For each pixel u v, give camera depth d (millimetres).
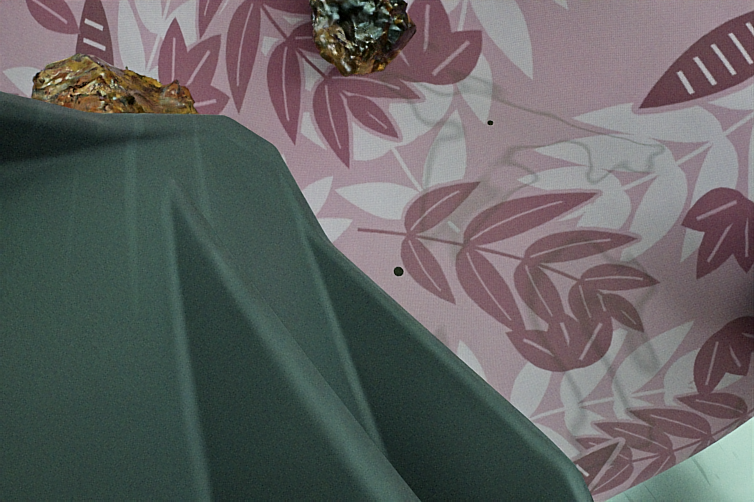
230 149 77
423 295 272
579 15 215
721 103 212
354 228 268
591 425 277
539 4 217
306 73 247
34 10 263
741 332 243
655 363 259
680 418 265
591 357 265
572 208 243
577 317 259
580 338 263
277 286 62
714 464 271
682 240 236
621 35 213
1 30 271
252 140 87
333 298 67
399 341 58
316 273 70
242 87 255
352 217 266
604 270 249
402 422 54
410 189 256
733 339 245
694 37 206
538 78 227
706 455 271
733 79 208
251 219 68
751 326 241
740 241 230
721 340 247
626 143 228
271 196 77
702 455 271
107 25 258
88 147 51
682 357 254
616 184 235
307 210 79
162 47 256
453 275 265
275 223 72
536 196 244
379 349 59
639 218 237
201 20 248
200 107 263
